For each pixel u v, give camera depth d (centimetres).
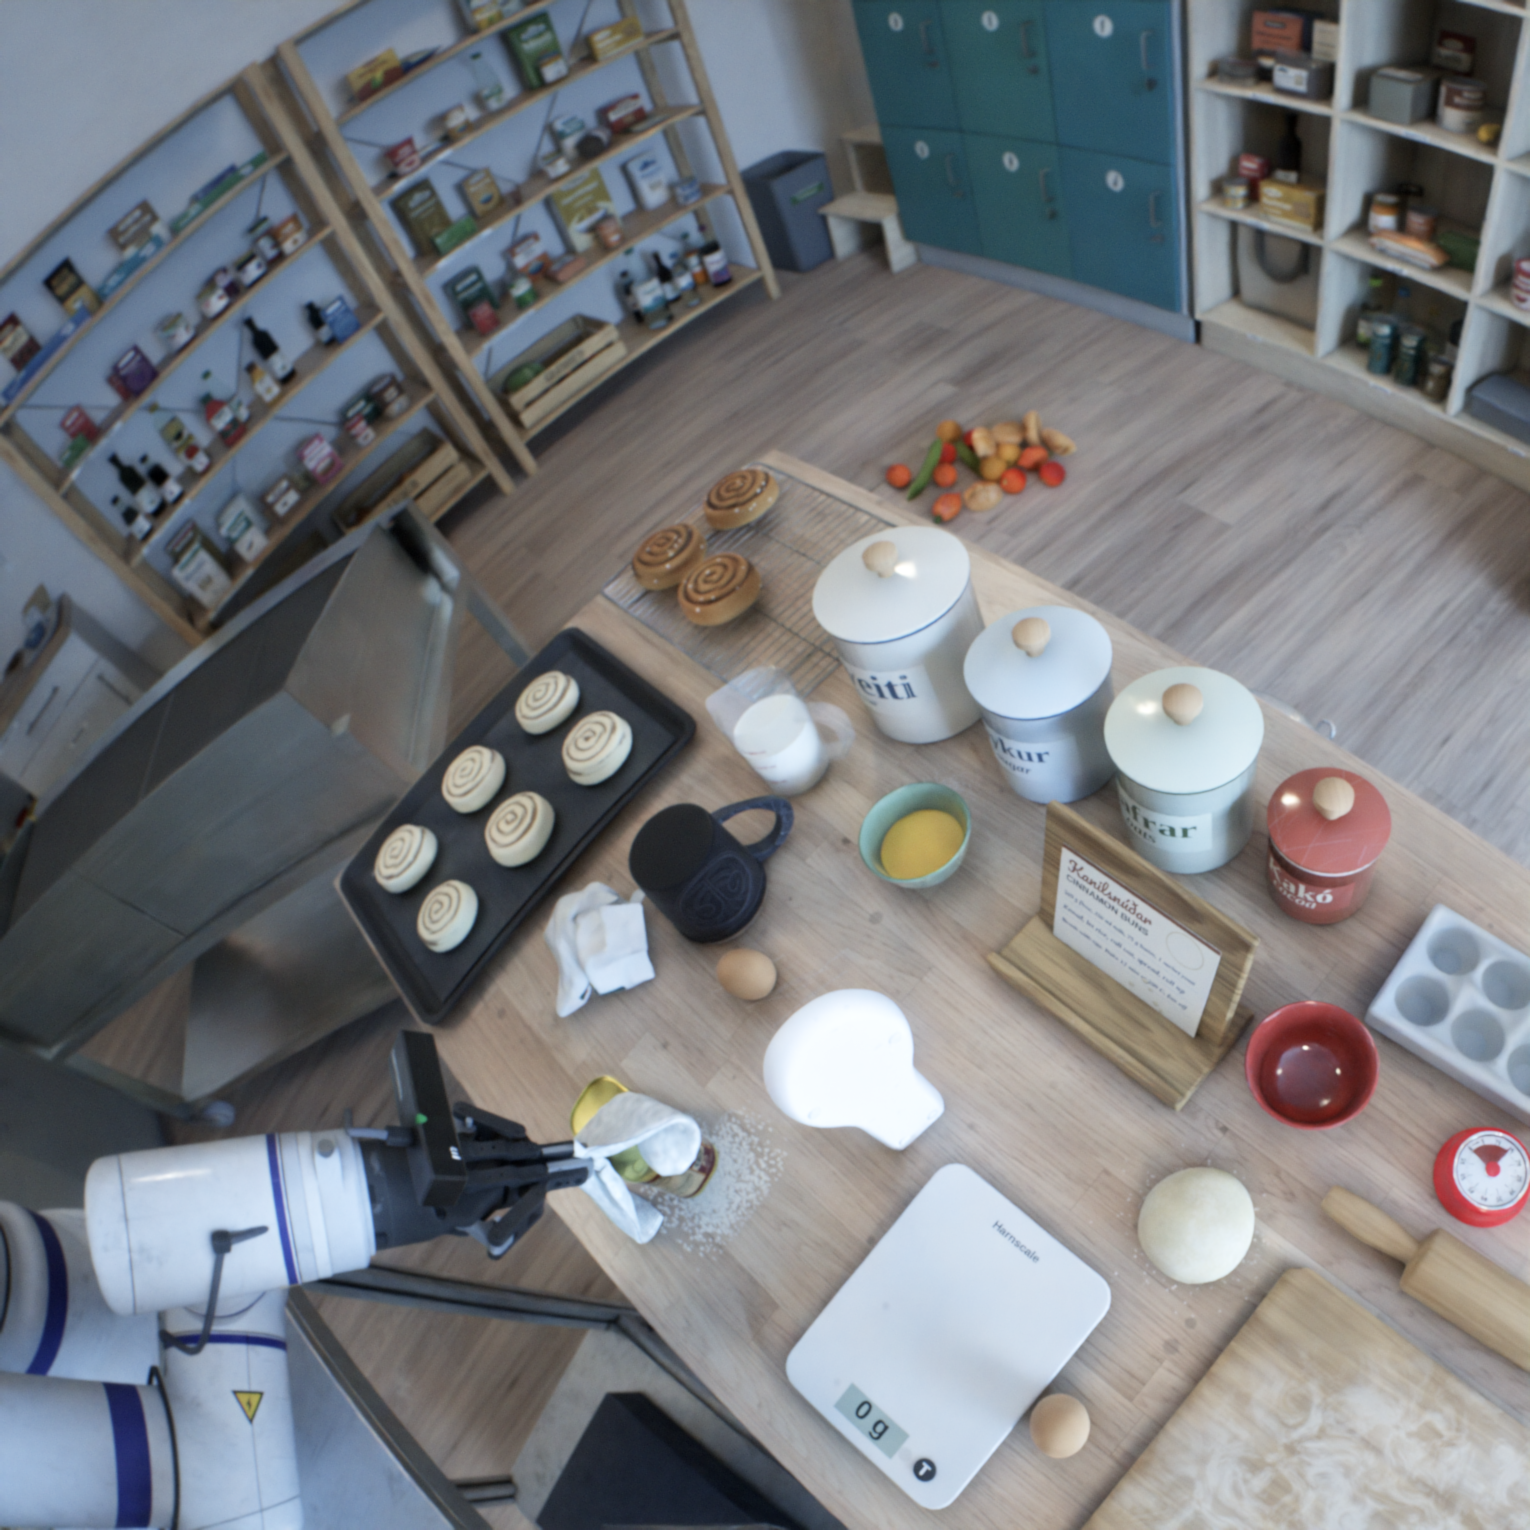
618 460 229.6
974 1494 65.0
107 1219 30.2
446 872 80.9
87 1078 120.2
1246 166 178.0
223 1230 36.6
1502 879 79.7
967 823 75.7
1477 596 203.2
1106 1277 69.9
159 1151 35.2
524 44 120.7
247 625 112.7
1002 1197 69.9
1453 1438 64.5
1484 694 194.1
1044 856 70.7
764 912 79.1
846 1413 64.9
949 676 77.2
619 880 80.5
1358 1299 69.3
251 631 112.4
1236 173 186.5
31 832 103.0
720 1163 72.3
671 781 83.7
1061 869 70.1
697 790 83.3
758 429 229.4
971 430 215.0
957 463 219.5
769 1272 69.8
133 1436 31.5
